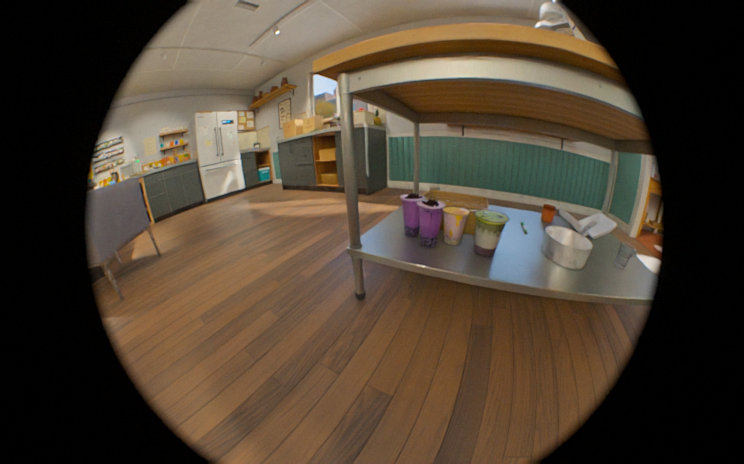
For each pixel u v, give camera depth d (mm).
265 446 199
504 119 818
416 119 1044
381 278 868
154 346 326
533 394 269
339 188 2663
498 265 491
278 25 1477
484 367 405
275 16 1269
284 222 1624
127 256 885
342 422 300
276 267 957
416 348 512
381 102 636
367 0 1263
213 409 240
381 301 727
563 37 125
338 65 387
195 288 716
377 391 386
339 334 576
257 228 1511
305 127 2721
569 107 393
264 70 2719
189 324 498
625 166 891
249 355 452
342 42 2259
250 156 3533
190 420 170
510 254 537
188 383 276
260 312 644
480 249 540
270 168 4151
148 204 1719
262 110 3673
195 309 584
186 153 2509
